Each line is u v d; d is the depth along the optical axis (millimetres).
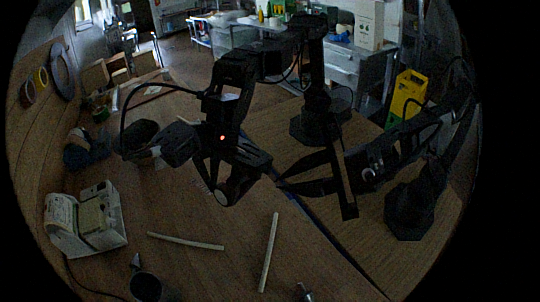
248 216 483
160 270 371
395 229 395
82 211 405
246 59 272
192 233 455
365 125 764
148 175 624
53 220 288
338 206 510
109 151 713
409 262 299
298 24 436
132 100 1075
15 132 307
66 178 623
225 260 394
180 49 5502
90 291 264
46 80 586
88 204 426
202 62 4233
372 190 158
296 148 717
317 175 610
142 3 10717
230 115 266
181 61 4527
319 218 493
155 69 1613
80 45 1446
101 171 651
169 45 6241
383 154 216
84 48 1577
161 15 7371
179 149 230
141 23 11378
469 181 971
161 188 578
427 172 368
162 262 389
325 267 346
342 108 783
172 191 566
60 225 301
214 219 485
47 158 533
